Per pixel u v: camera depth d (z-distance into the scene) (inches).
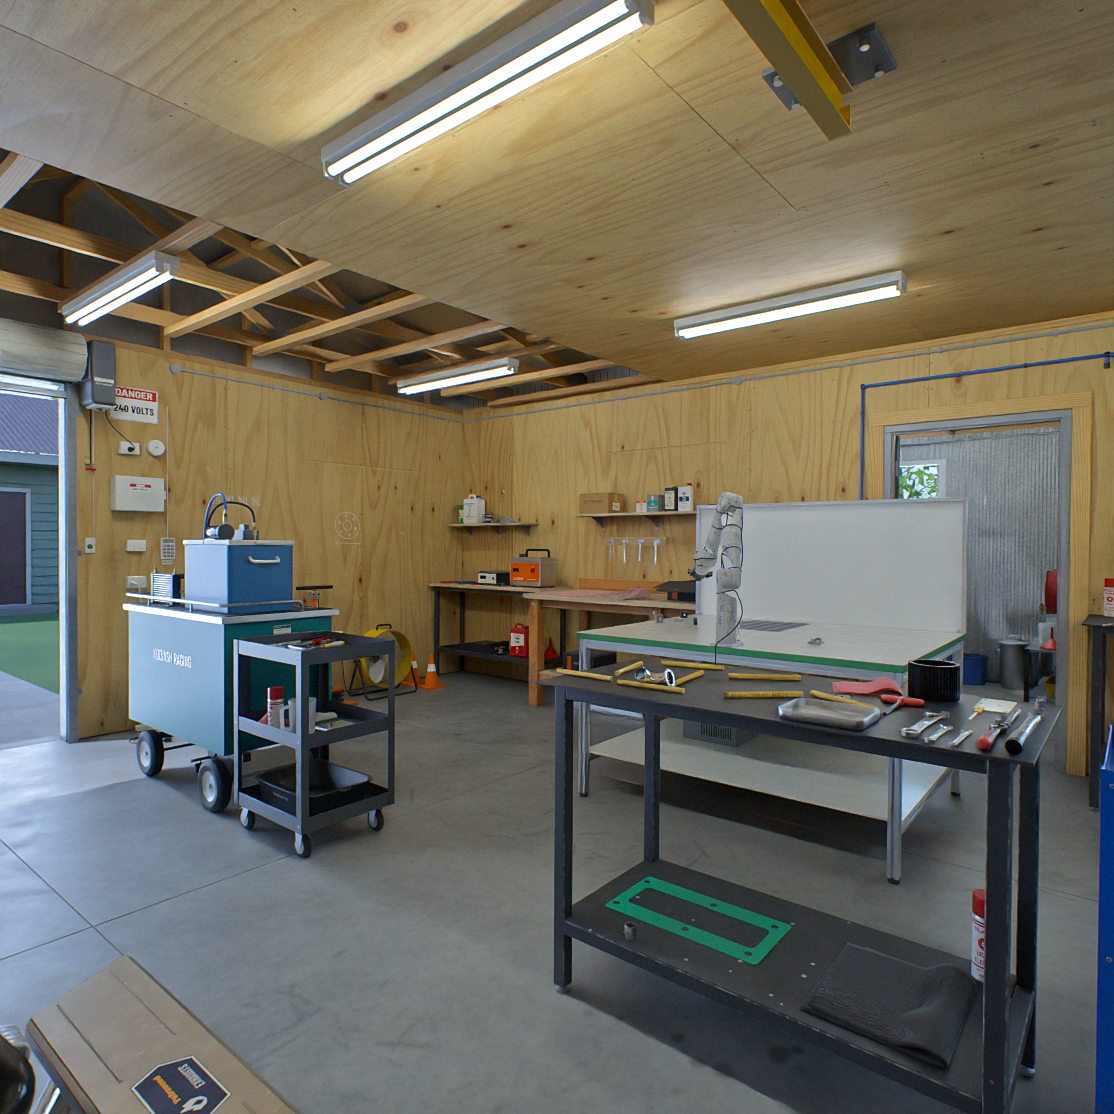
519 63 71.79
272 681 137.77
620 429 237.29
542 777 156.11
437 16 69.86
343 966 85.87
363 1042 72.80
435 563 275.31
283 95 82.32
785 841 123.00
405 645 243.73
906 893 104.79
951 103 83.07
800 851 119.01
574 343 182.84
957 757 55.39
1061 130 88.32
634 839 123.47
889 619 155.18
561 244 122.67
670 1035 74.11
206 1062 29.01
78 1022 31.38
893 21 70.17
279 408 224.76
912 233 117.56
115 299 146.54
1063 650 161.64
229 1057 29.30
